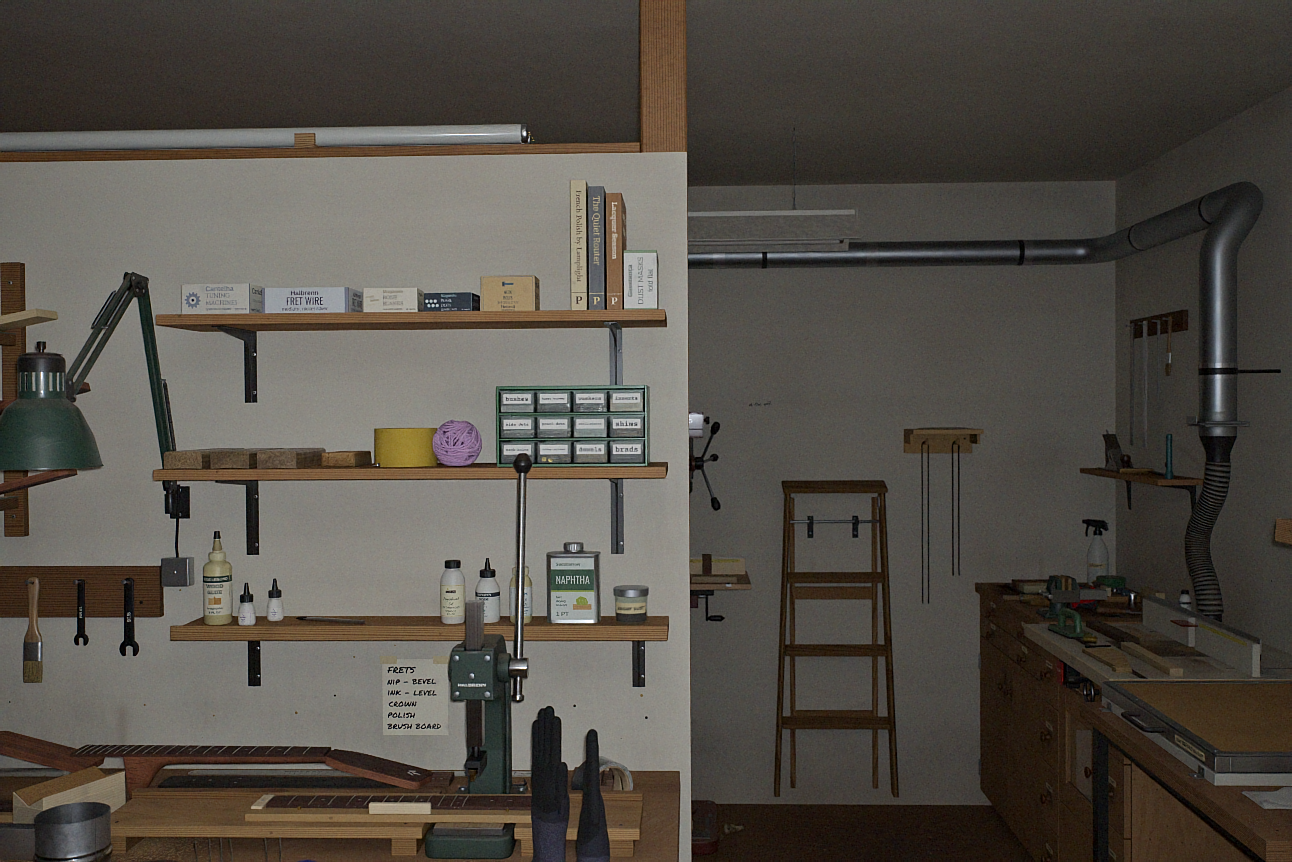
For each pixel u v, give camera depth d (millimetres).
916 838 4507
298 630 2229
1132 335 4530
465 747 2380
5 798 2212
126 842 1933
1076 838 3545
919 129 3909
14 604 2391
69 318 2397
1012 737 4359
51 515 2405
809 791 4907
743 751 4915
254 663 2388
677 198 2347
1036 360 4845
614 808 1993
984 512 4862
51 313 2323
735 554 4903
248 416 2386
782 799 4912
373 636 2224
